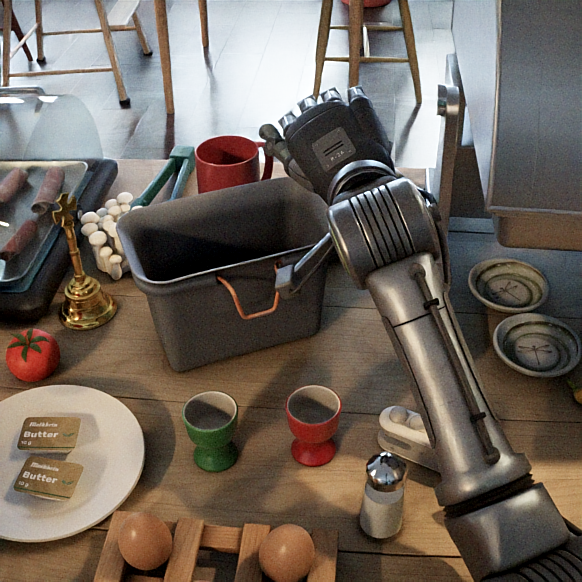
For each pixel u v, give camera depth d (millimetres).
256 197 846
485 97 658
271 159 1062
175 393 804
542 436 746
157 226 818
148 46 3496
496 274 927
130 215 806
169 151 2795
